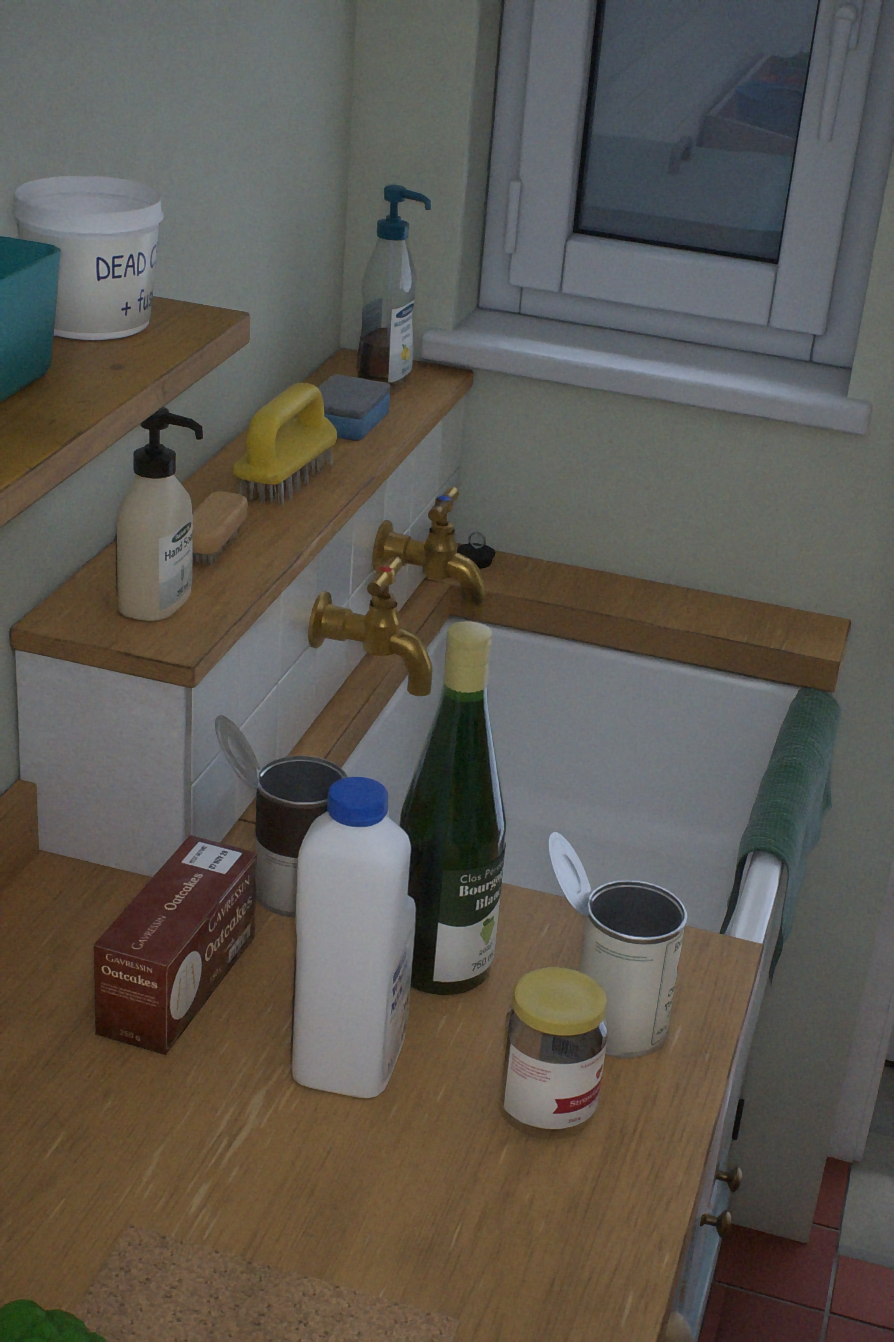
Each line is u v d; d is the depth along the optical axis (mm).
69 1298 1164
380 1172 1281
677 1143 1328
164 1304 1162
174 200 1627
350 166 2044
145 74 1523
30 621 1493
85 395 1084
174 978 1352
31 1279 1175
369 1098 1345
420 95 1988
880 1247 2516
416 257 2068
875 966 2508
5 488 963
